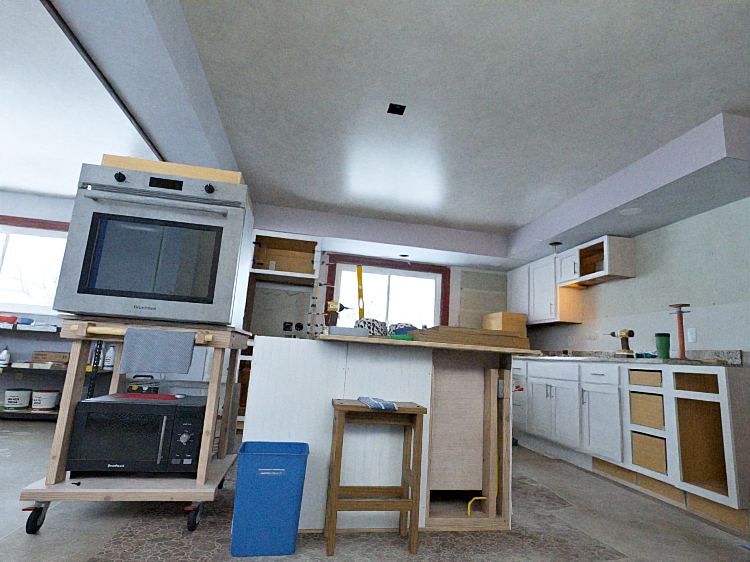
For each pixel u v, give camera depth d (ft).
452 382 7.240
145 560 5.022
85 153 11.480
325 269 16.844
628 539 6.638
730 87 7.227
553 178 11.124
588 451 10.811
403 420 6.232
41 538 5.405
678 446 8.299
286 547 5.373
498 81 7.465
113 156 6.417
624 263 12.386
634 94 7.572
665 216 10.841
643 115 8.168
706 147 8.155
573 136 9.063
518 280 17.302
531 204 12.997
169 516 6.346
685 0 5.617
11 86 8.589
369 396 6.604
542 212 13.604
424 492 6.527
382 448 6.510
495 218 14.449
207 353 15.427
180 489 5.938
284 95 8.286
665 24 6.021
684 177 8.660
